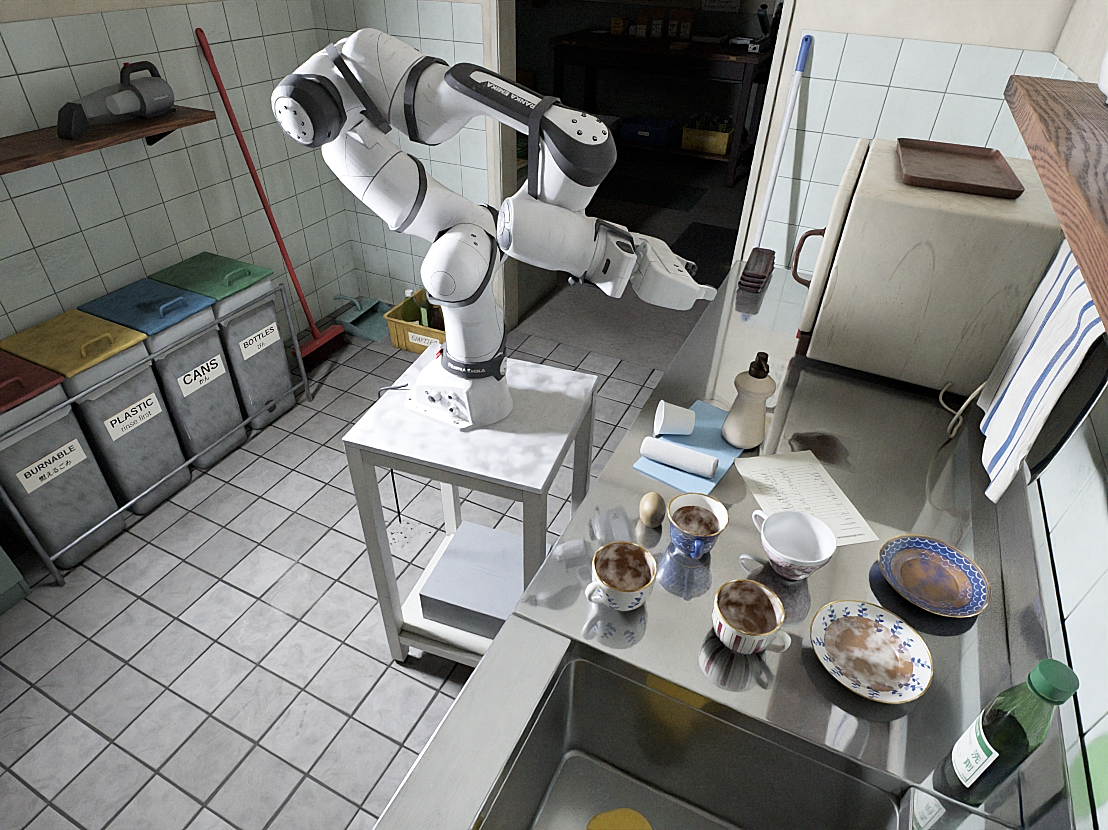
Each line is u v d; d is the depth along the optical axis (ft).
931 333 3.962
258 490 7.291
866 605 2.778
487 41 7.767
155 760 4.911
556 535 6.864
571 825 2.887
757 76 16.737
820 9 6.166
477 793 2.199
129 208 7.142
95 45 6.361
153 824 4.557
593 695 2.851
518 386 4.609
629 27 16.878
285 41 8.335
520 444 4.097
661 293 2.915
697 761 2.760
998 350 3.842
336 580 6.327
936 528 3.237
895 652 2.644
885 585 2.946
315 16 8.586
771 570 3.003
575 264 2.992
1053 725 2.154
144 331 6.305
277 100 3.089
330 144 3.437
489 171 8.715
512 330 10.286
